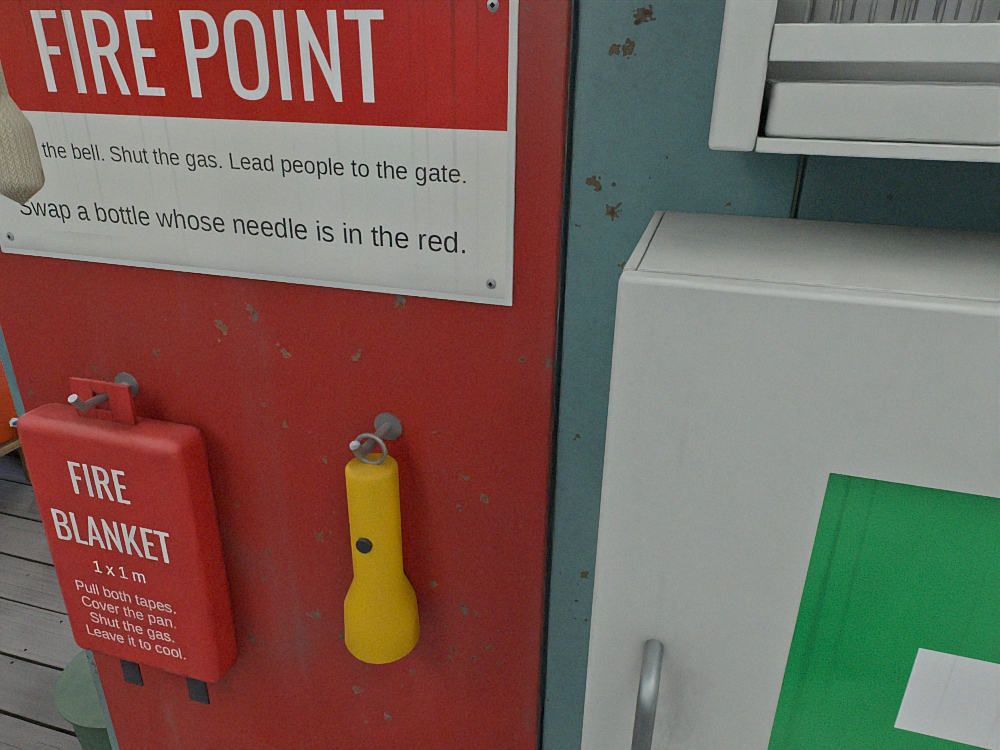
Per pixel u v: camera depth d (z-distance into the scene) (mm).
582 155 460
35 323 636
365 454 525
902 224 422
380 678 685
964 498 306
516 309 499
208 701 722
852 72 390
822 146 303
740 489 335
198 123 511
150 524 617
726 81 304
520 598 598
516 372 518
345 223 508
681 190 451
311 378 573
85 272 598
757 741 388
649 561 364
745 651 368
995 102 282
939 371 290
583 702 639
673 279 309
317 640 690
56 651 2252
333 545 636
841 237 390
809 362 303
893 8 343
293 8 460
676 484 343
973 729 347
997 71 372
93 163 550
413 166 478
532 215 471
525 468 547
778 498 331
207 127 510
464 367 529
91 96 528
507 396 528
